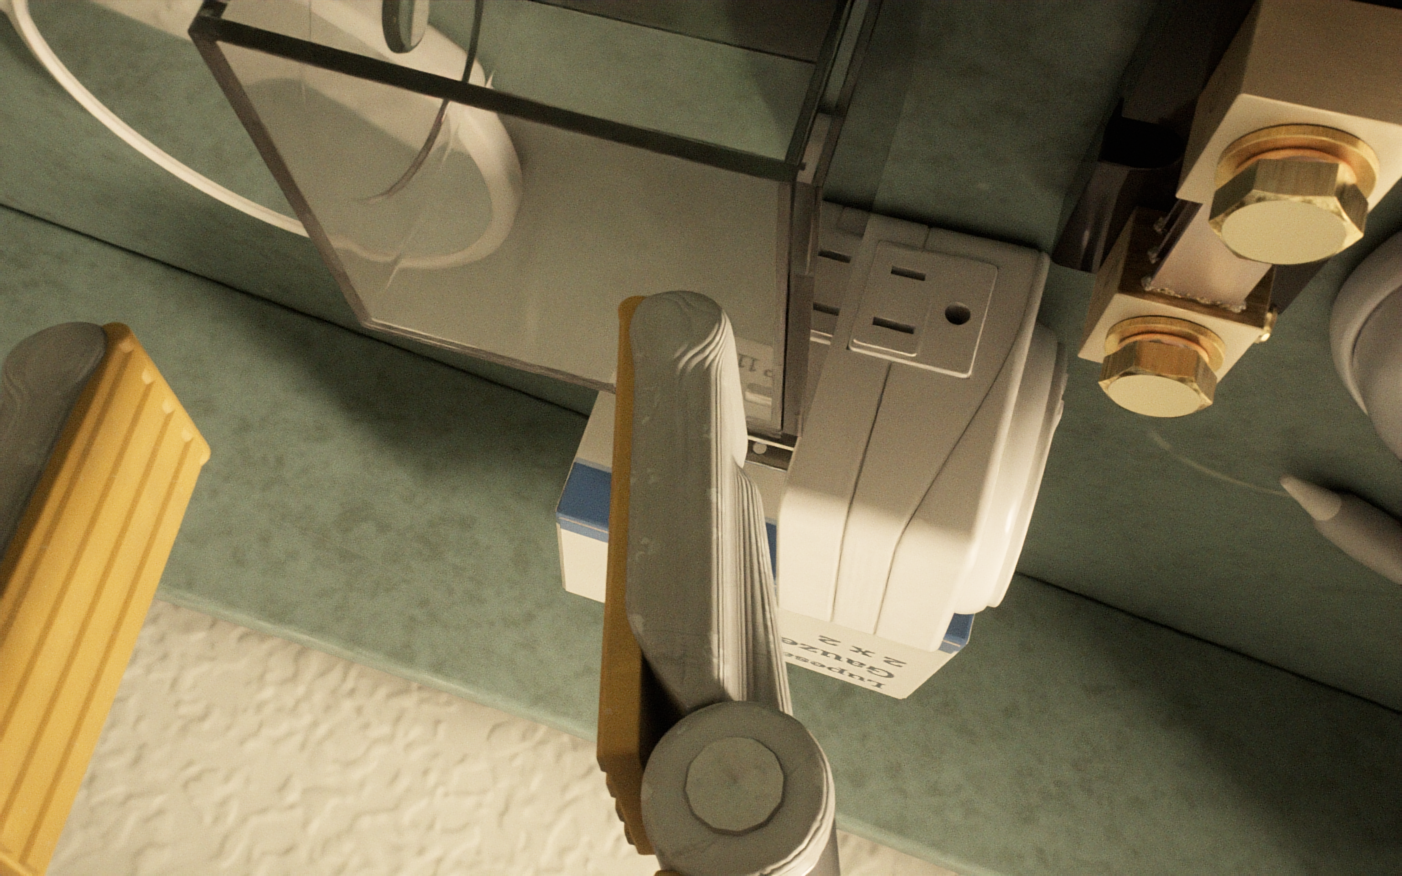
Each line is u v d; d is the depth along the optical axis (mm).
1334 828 462
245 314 448
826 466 270
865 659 383
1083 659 464
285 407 441
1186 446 354
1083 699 460
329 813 423
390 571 430
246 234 411
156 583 169
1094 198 248
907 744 443
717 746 120
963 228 294
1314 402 317
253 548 425
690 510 138
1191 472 366
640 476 141
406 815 427
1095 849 444
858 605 308
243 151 341
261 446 435
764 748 120
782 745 120
